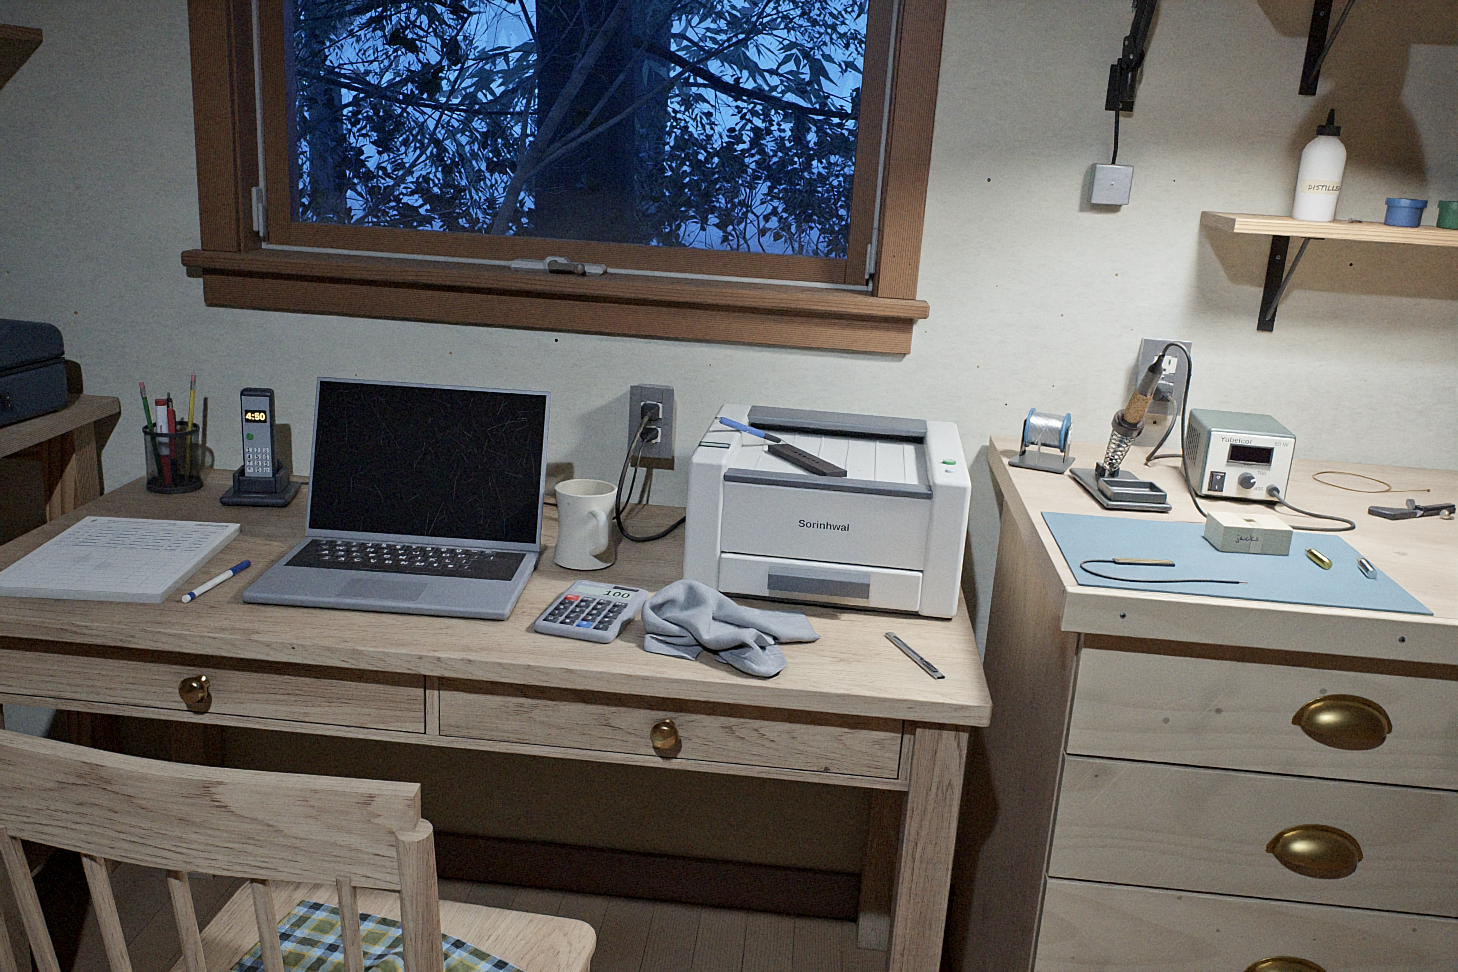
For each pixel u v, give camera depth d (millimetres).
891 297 1918
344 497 1751
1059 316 1920
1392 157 1817
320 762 2246
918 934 1503
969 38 1823
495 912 1447
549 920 1438
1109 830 1406
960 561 1601
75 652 1520
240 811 888
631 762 1497
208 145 1946
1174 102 1822
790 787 2178
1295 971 1418
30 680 1536
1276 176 1838
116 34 1928
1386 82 1791
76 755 904
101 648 1515
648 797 2207
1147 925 1434
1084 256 1892
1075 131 1845
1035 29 1812
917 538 1600
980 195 1881
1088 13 1800
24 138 1985
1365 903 1403
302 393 2060
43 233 2025
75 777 903
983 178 1874
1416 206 1724
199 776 886
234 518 1855
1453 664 1283
